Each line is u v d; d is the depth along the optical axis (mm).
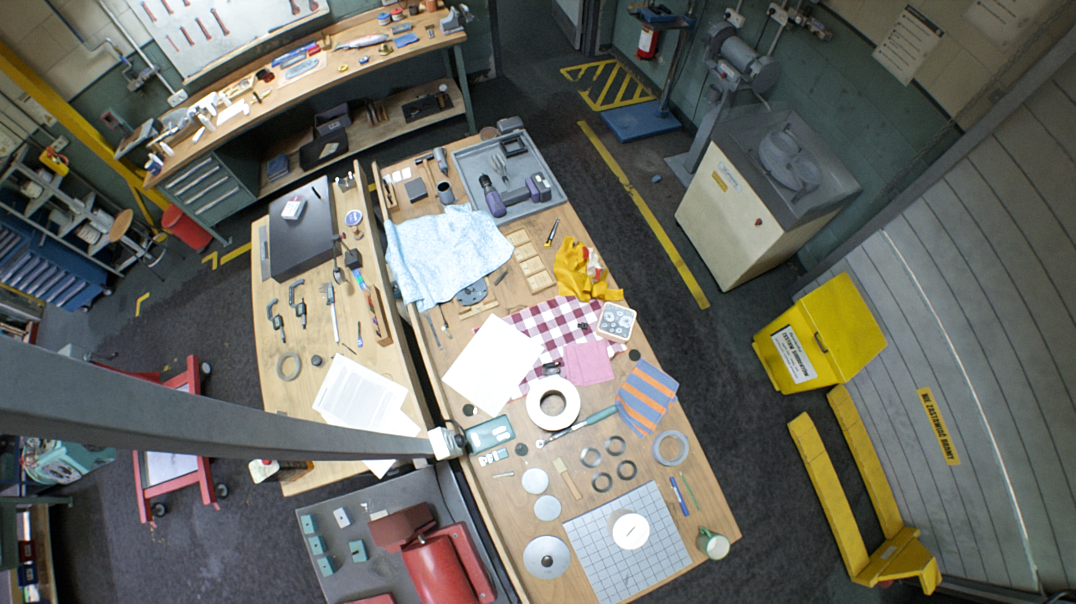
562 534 983
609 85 3008
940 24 763
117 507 1540
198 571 1464
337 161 2684
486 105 2889
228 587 1454
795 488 1739
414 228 1348
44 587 1014
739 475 1792
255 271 1282
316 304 1224
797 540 1615
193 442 190
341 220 1365
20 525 1279
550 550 946
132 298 2222
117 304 2199
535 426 1111
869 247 1481
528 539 977
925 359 1292
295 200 1291
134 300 2214
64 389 101
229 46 1681
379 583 905
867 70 1186
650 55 2577
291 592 1497
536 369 1177
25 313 1926
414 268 1310
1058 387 658
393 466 1650
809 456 1731
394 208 1398
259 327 1188
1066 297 602
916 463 1413
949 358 1151
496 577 929
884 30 1001
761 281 2253
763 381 1996
